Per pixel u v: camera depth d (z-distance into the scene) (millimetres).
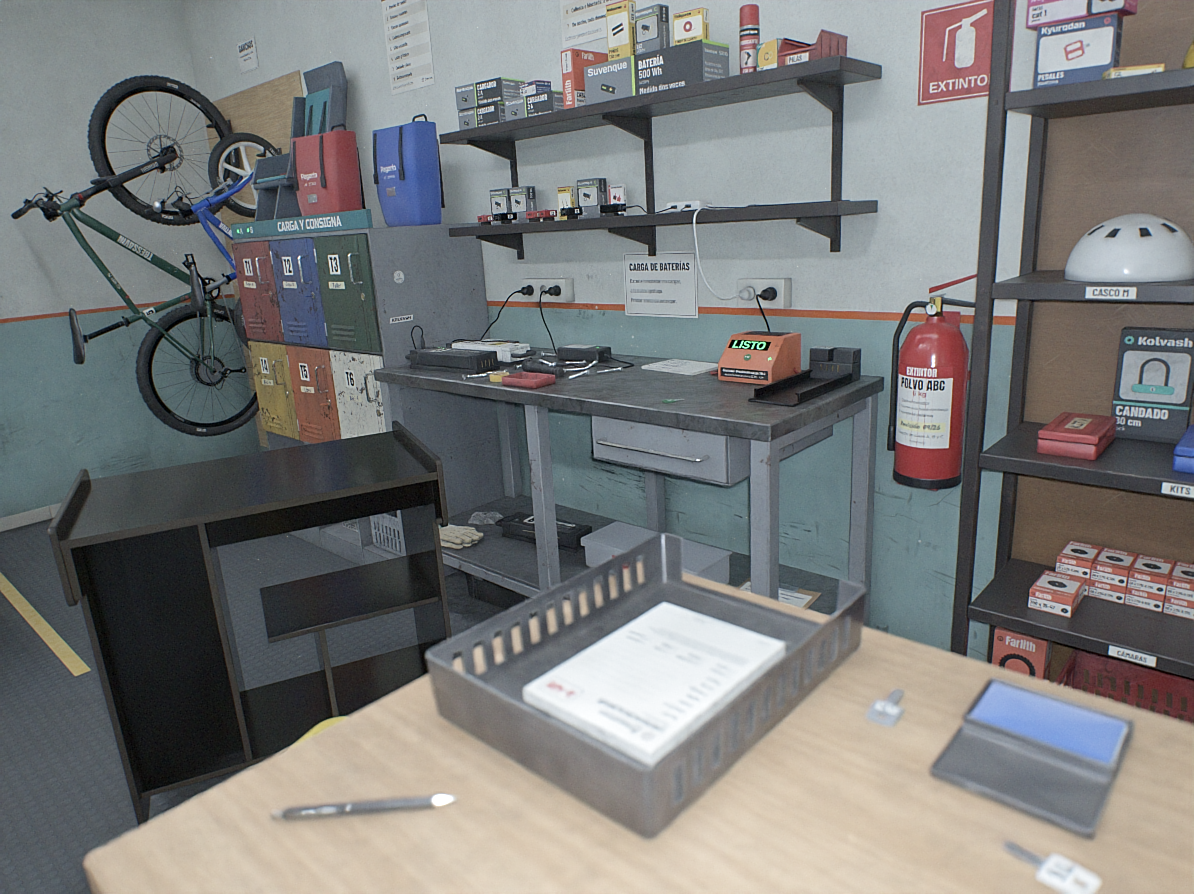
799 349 2176
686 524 2744
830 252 2148
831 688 722
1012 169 1815
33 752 2222
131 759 1778
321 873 545
